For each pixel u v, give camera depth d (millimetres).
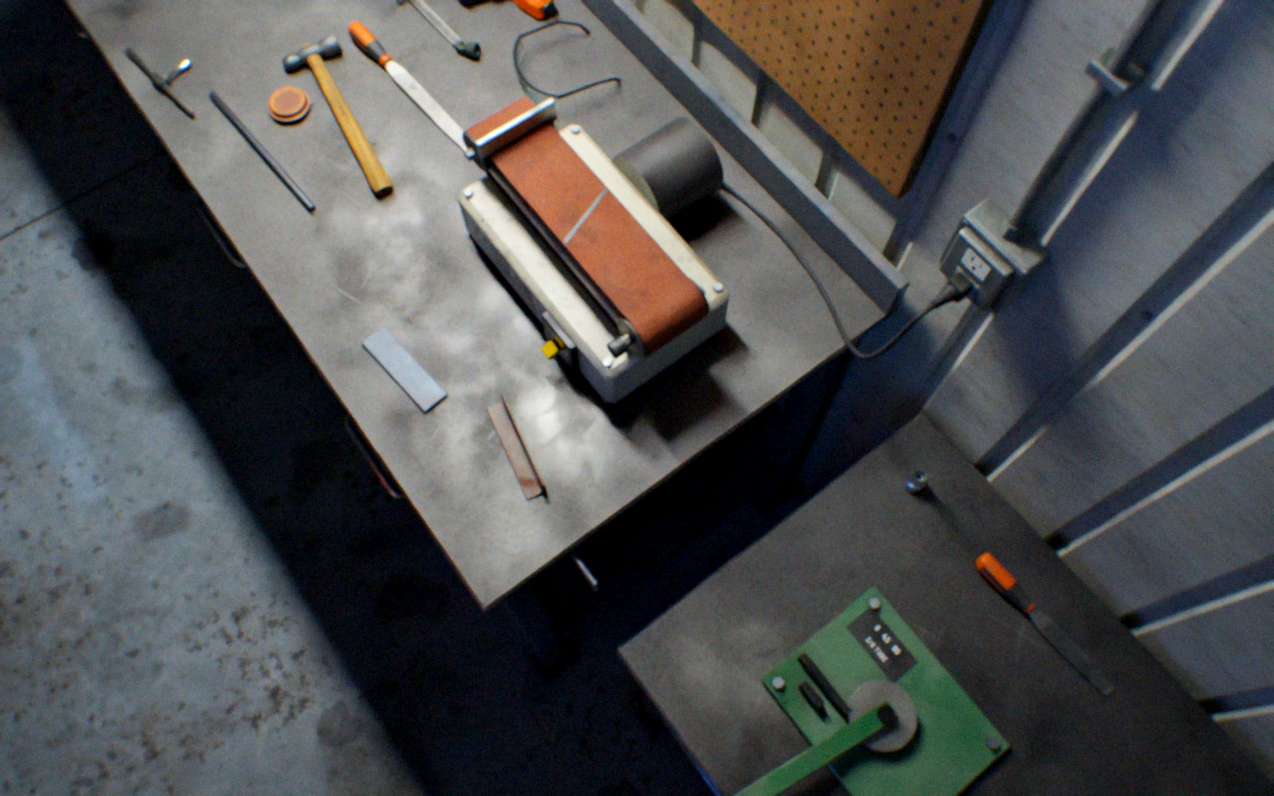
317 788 1963
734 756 1299
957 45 993
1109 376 1129
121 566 2148
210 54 1590
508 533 1260
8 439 2270
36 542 2169
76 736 2001
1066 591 1394
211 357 2361
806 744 1306
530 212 1305
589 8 1628
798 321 1391
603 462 1301
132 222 2520
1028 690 1337
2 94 2692
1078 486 1311
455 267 1425
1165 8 781
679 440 1315
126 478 2232
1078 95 932
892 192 1235
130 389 2325
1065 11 889
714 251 1439
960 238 1113
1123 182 947
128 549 2164
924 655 1344
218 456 2256
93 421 2290
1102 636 1367
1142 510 1223
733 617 1376
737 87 1453
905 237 1328
